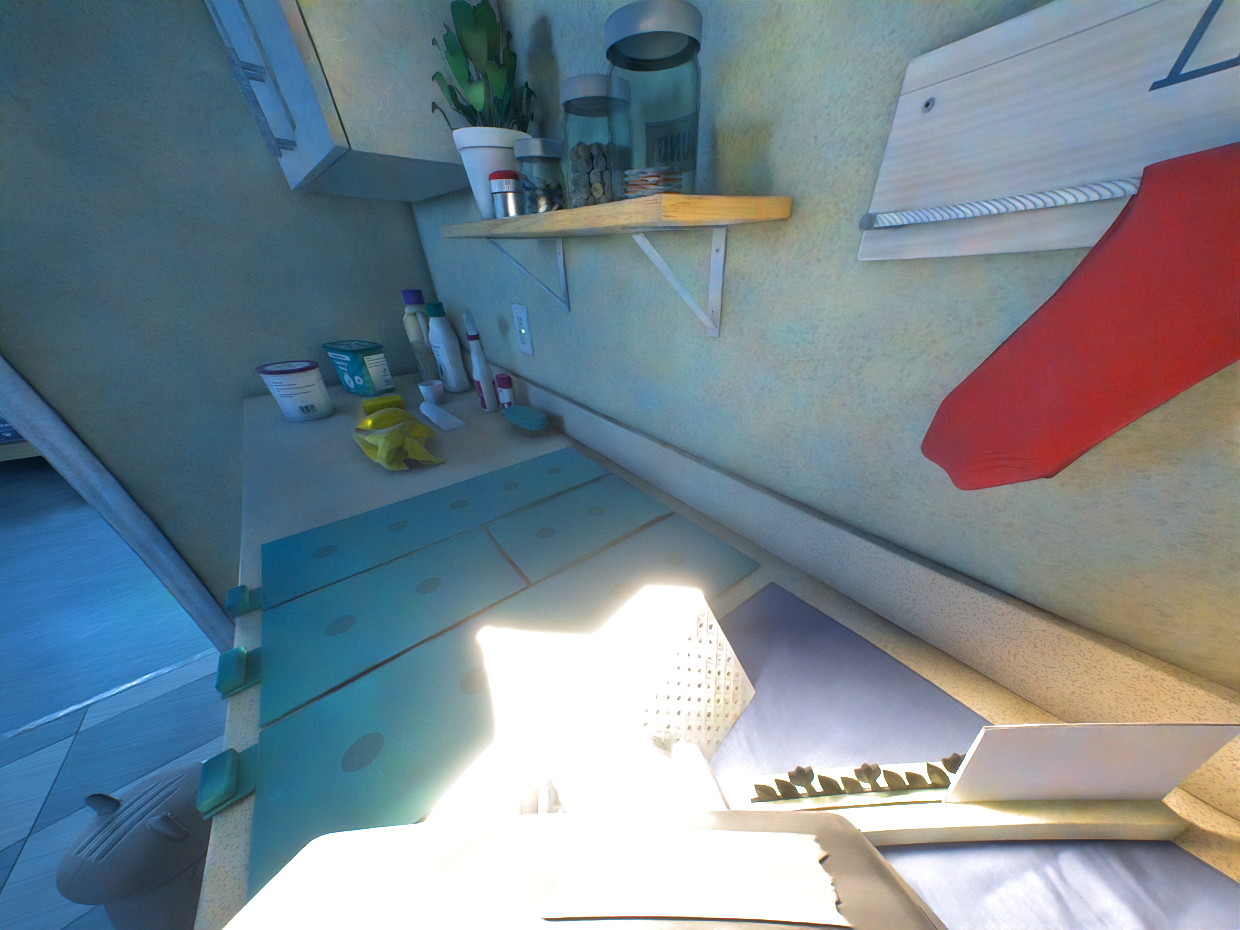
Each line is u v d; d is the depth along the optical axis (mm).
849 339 458
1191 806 369
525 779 114
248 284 1304
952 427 346
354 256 1418
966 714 418
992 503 410
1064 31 299
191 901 933
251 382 1380
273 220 1292
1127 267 260
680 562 606
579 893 60
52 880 1137
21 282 1117
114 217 1150
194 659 1620
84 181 1116
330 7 645
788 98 438
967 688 441
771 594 552
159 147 1154
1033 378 297
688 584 566
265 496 827
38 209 1098
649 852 66
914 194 370
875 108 388
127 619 1820
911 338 415
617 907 58
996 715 419
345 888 63
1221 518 323
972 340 382
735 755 385
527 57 734
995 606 421
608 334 803
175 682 1548
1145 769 326
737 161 496
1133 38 284
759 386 567
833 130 416
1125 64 287
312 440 1064
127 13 1088
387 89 699
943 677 451
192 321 1270
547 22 673
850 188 417
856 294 440
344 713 432
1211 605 341
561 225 485
